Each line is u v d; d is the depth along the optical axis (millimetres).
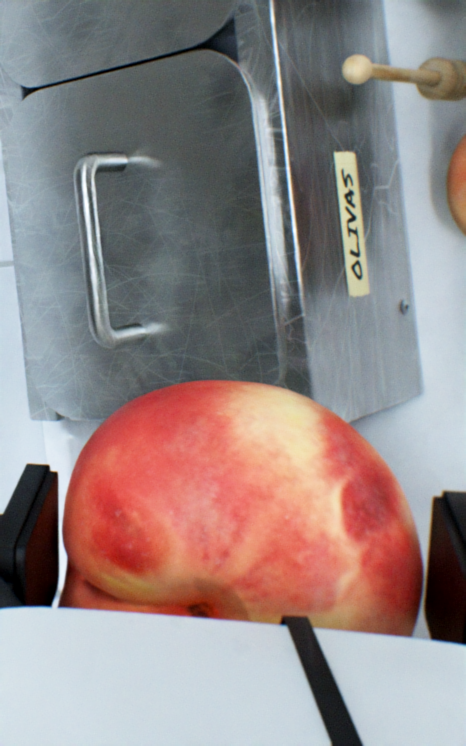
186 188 499
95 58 532
